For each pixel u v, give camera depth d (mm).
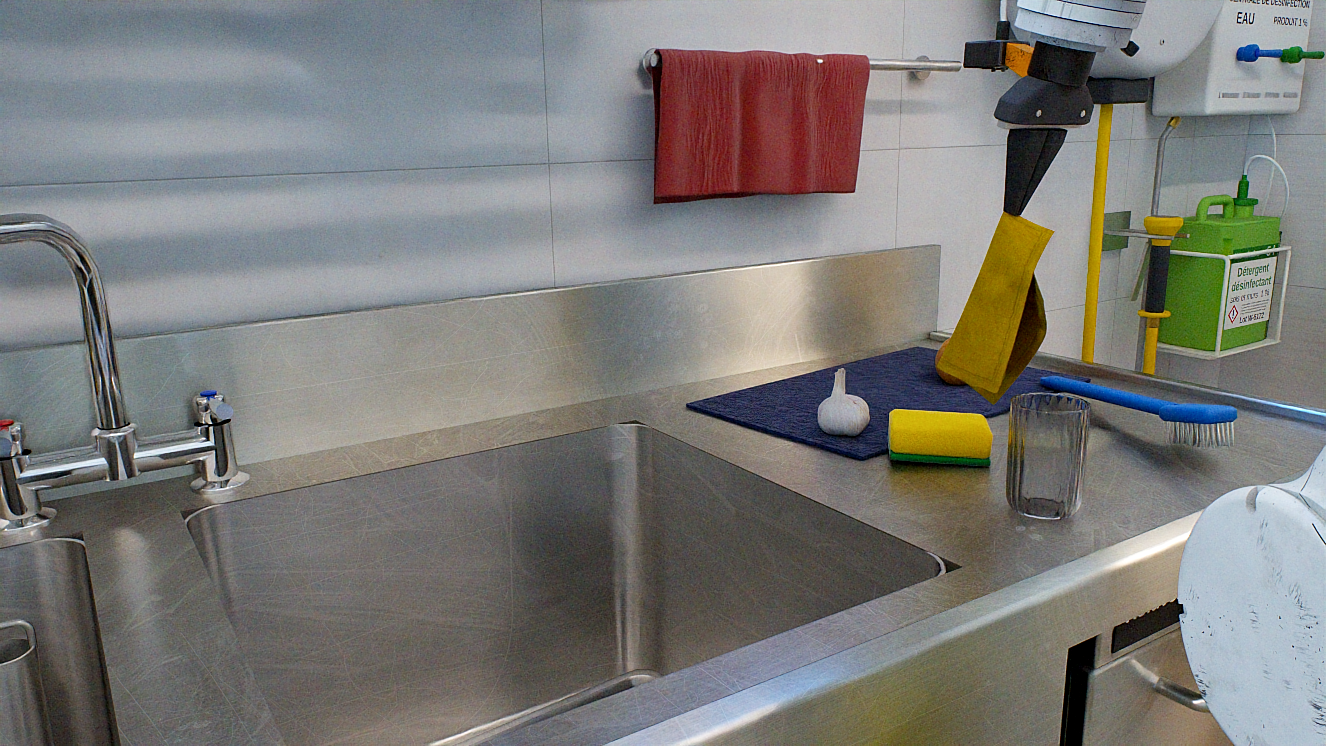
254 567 974
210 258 1028
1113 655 852
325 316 1072
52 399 948
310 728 1034
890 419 1043
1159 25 1483
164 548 845
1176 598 889
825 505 910
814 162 1351
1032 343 961
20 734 797
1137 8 803
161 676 644
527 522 1131
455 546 1088
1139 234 1766
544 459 1129
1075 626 731
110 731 897
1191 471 976
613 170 1263
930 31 1511
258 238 1049
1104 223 1818
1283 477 922
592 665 1216
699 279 1330
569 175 1231
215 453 971
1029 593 706
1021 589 713
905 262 1535
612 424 1171
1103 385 1296
